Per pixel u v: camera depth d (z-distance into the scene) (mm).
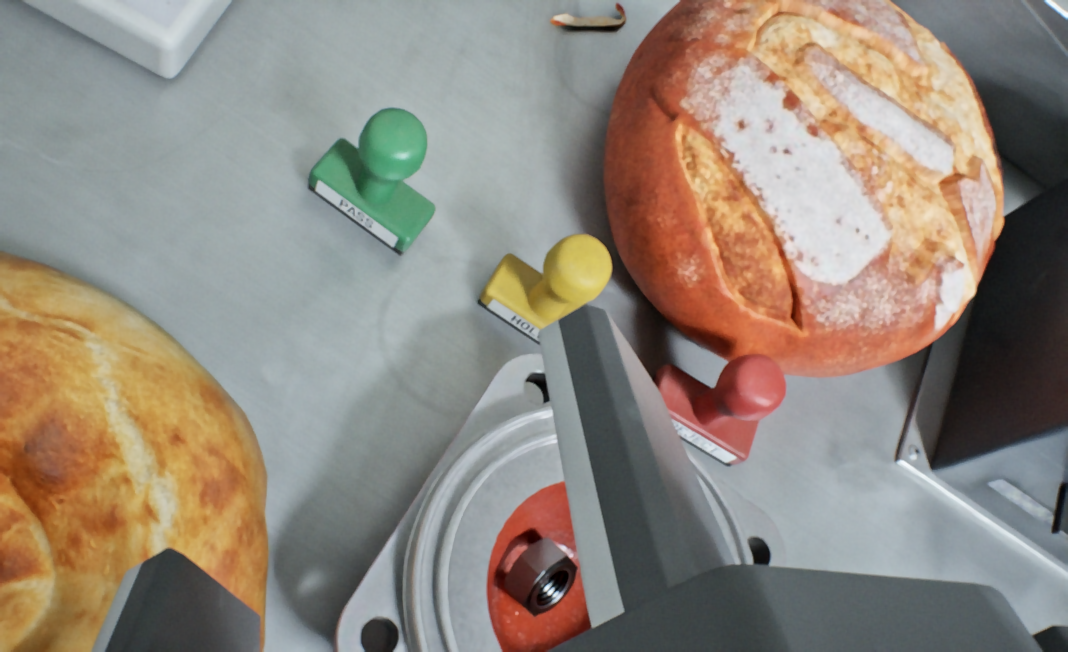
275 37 465
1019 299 522
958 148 464
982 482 494
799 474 483
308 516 389
